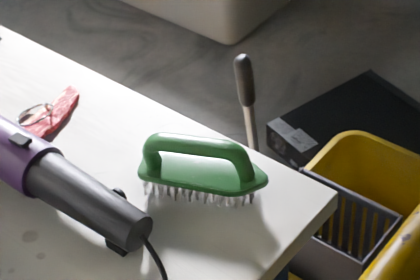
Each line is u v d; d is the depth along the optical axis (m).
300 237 0.936
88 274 0.907
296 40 2.726
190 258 0.915
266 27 2.794
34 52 1.233
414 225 0.713
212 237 0.936
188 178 0.957
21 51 1.237
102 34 2.826
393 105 2.316
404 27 2.742
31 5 2.996
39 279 0.906
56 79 1.179
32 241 0.949
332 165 1.851
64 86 1.165
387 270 0.676
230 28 2.679
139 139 1.070
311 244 1.493
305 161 2.197
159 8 2.846
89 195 0.909
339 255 1.455
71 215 0.924
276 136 2.274
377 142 1.820
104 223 0.893
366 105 2.323
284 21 2.814
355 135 1.842
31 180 0.943
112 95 1.143
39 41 2.819
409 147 2.183
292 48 2.694
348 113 2.302
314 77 2.571
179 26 2.832
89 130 1.090
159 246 0.931
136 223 0.881
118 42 2.784
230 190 0.939
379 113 2.294
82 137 1.080
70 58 2.732
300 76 2.580
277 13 2.853
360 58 2.630
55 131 1.093
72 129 1.094
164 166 0.975
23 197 1.004
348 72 2.579
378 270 0.679
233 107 2.487
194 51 2.717
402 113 2.288
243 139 2.376
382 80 2.404
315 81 2.556
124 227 0.880
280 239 0.927
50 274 0.910
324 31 2.754
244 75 1.288
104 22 2.881
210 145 0.928
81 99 1.140
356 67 2.596
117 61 2.702
